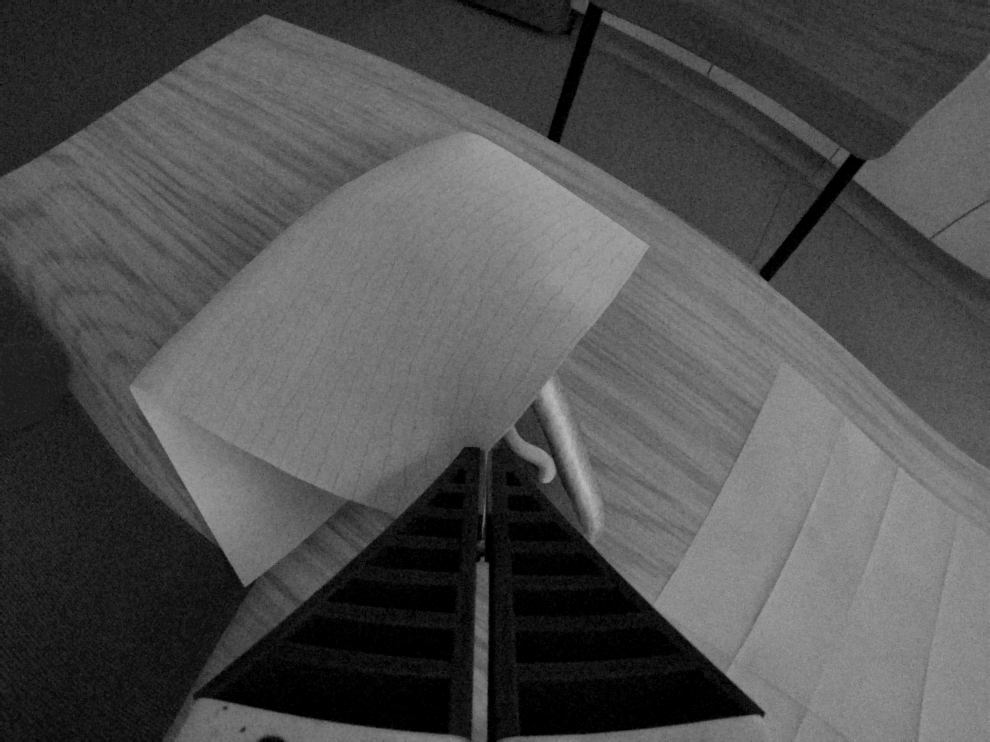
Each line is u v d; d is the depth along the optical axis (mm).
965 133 966
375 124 296
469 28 1525
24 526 183
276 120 293
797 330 267
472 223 199
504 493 113
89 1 1493
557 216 223
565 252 191
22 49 1354
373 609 76
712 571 212
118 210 258
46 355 184
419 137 294
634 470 228
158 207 261
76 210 256
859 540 221
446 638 75
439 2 1594
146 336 229
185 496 203
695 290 269
